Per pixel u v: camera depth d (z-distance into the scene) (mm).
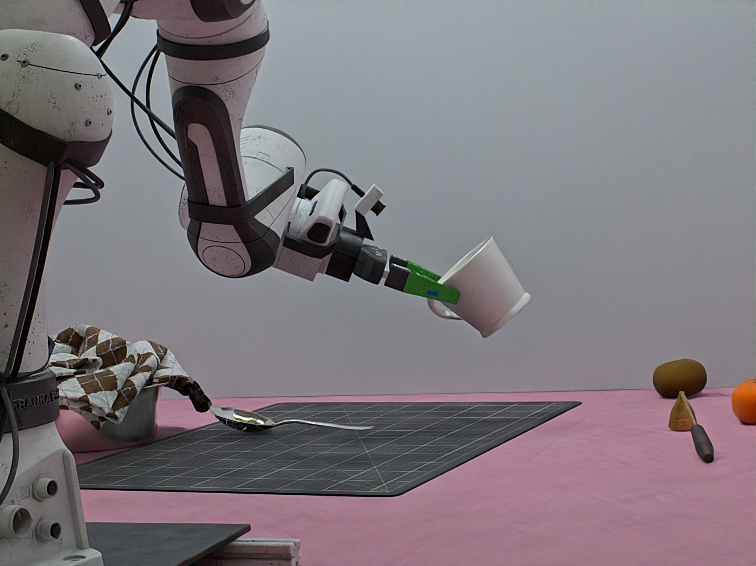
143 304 2272
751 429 1651
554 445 1631
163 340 2266
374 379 2158
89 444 1790
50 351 1117
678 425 1668
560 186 2048
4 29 1136
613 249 2030
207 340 2241
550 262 2060
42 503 1064
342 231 1751
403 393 2145
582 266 2046
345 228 1759
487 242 1738
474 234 2093
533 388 2081
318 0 2144
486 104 2074
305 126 2165
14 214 1043
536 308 2071
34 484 1054
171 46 1477
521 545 1177
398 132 2119
